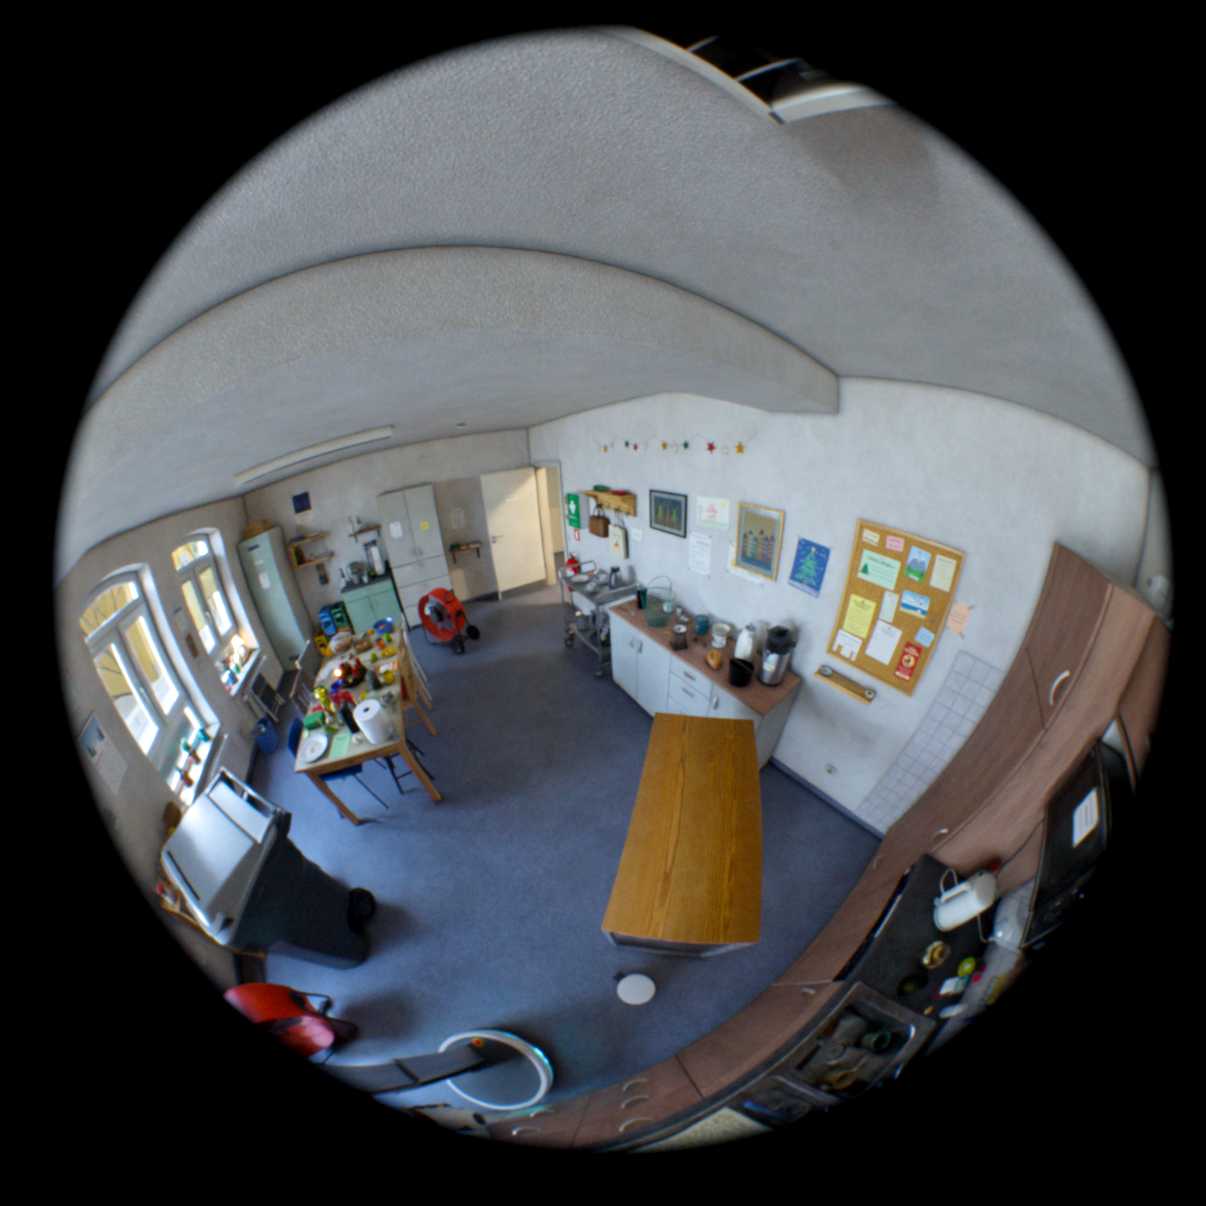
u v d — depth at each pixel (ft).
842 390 3.714
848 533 4.481
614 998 2.363
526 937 3.464
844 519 4.479
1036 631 1.575
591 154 0.473
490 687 10.327
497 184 0.590
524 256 1.253
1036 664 1.376
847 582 4.659
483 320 1.344
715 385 3.290
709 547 7.404
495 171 0.495
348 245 0.599
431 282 1.069
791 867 4.362
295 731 4.664
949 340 1.201
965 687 2.885
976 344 0.965
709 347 2.235
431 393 4.620
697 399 6.328
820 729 5.677
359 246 0.656
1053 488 1.174
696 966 2.848
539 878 4.706
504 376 2.518
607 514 10.857
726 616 7.492
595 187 0.716
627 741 8.217
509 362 2.107
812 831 4.998
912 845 2.407
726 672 6.331
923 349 1.642
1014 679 1.880
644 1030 1.692
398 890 3.778
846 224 0.612
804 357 3.022
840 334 2.142
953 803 2.032
